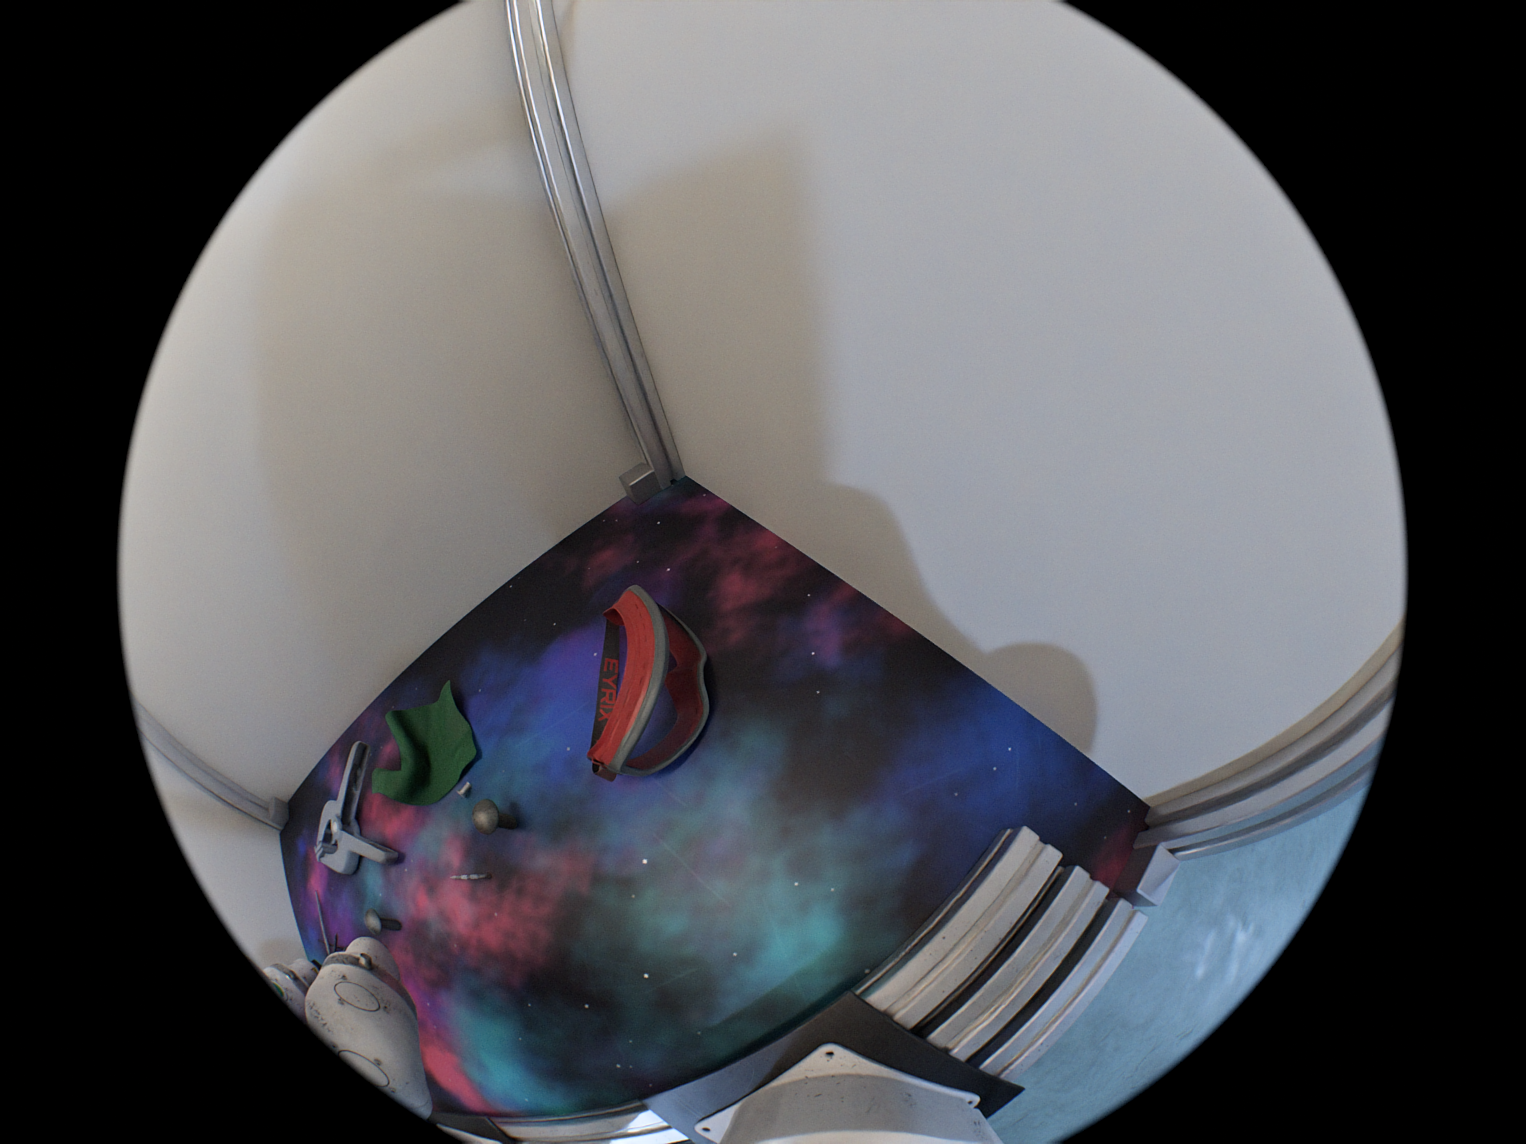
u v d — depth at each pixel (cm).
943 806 22.8
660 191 19.4
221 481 10.0
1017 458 16.0
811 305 19.3
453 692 34.7
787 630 34.6
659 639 27.2
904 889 19.5
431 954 14.7
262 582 17.9
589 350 37.3
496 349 30.0
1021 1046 6.6
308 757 26.3
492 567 42.5
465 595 41.2
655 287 28.7
